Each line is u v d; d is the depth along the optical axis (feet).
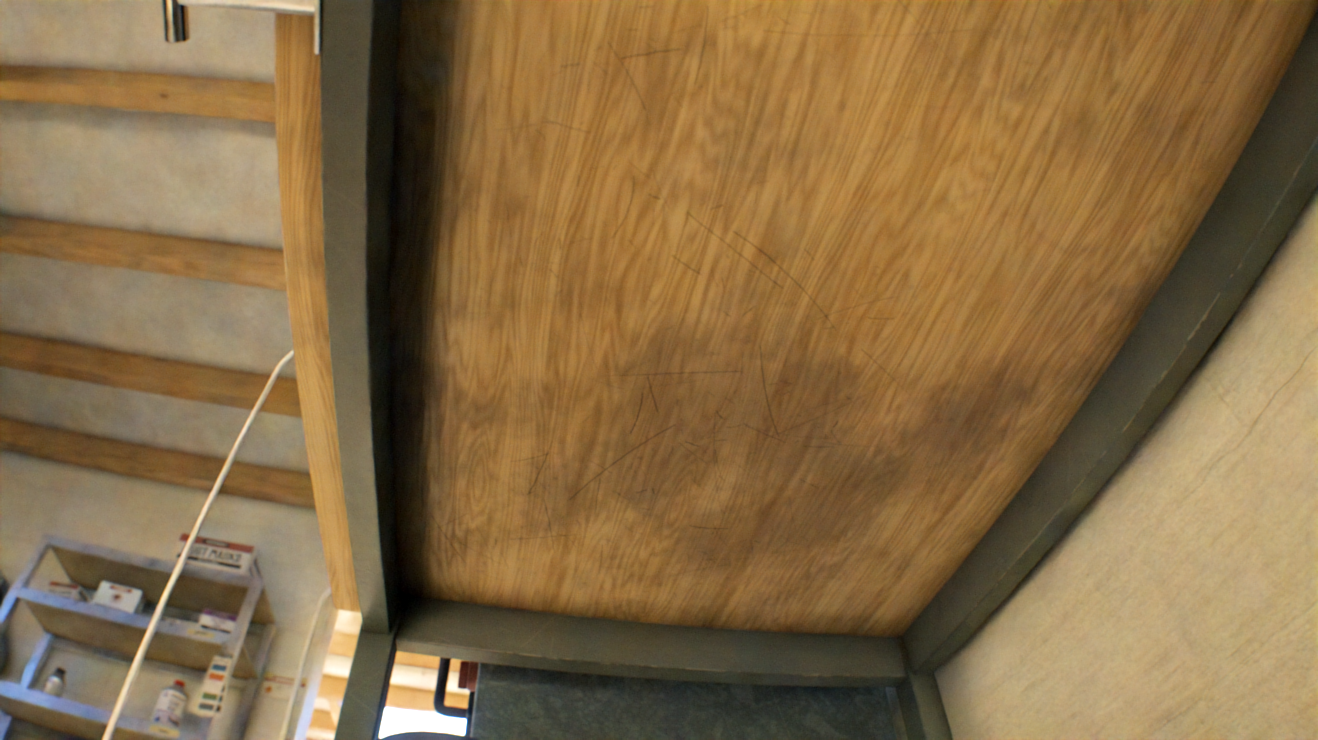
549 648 2.549
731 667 2.640
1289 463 1.489
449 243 1.676
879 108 1.490
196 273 7.367
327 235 1.425
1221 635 1.597
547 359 1.906
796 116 1.502
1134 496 2.022
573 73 1.431
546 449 2.118
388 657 2.357
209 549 7.975
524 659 2.525
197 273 7.367
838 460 2.187
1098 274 1.770
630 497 2.262
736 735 2.806
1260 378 1.614
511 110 1.476
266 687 7.802
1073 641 2.161
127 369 8.386
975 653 2.678
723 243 1.701
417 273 1.724
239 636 7.109
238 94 6.217
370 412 1.742
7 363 8.044
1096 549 2.147
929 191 1.619
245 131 6.857
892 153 1.558
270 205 7.426
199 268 7.328
